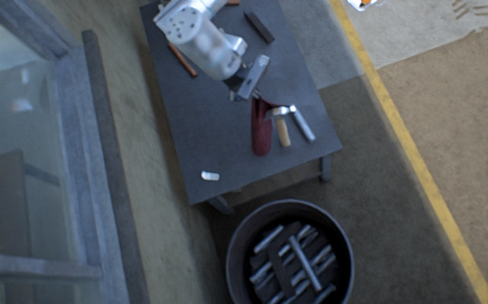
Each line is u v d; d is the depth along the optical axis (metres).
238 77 1.162
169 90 1.818
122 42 1.783
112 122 1.213
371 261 2.041
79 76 1.264
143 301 0.998
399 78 2.410
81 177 1.098
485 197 2.107
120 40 1.763
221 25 1.926
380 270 2.021
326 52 2.523
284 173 2.051
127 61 1.754
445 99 2.333
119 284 1.017
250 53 1.853
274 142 1.678
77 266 0.904
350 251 1.546
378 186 2.180
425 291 1.967
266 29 1.890
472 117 2.277
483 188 2.125
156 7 2.003
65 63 1.245
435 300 1.948
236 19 1.932
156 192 1.508
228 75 1.123
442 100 2.332
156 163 1.638
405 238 2.067
